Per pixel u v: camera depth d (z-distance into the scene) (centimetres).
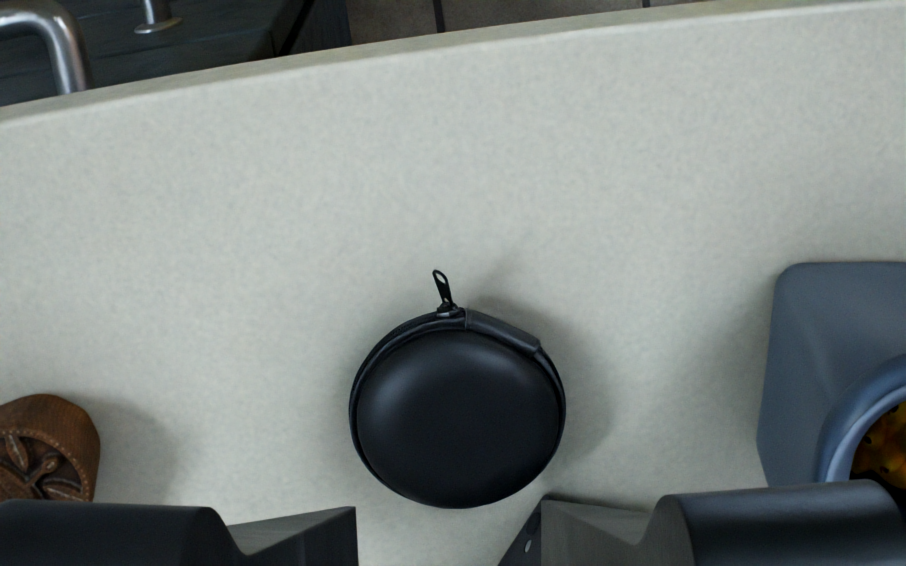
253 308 42.8
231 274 42.2
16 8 48.5
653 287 43.1
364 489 46.3
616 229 42.1
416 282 42.6
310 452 45.5
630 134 40.7
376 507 46.7
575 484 46.6
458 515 47.0
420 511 46.8
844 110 40.6
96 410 44.3
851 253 42.9
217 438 45.0
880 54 39.7
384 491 46.3
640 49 39.4
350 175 40.8
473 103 40.0
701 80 39.9
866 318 36.8
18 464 41.0
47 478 41.7
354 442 42.7
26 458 40.9
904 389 29.3
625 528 12.7
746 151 41.1
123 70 56.7
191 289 42.4
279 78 39.3
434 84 39.6
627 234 42.2
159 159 40.3
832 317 37.3
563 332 43.8
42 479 41.7
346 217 41.5
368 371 41.6
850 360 34.4
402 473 41.9
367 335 43.4
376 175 40.9
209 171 40.5
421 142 40.5
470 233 41.9
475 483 42.1
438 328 41.1
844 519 9.4
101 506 9.8
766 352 44.5
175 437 44.9
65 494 41.7
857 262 42.5
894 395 29.3
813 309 38.5
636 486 46.8
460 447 41.5
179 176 40.6
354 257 42.1
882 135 41.0
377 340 43.6
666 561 10.1
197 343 43.3
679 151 41.0
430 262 42.3
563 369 44.4
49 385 43.8
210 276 42.2
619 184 41.4
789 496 9.7
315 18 81.3
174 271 42.0
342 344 43.6
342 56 40.1
